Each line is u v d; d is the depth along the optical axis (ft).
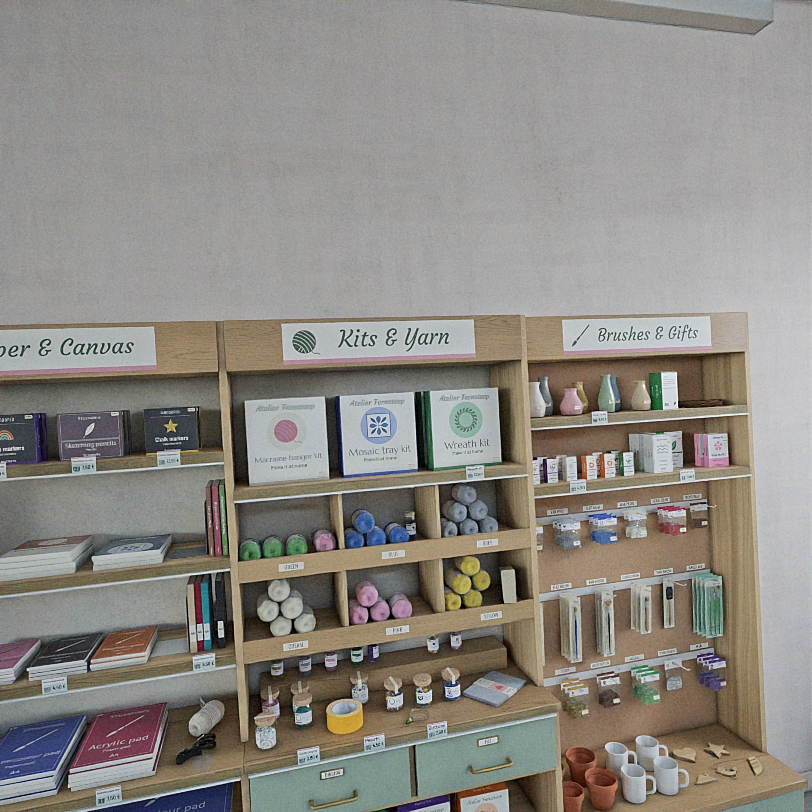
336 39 7.079
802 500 8.805
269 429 6.138
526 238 7.695
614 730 8.015
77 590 6.395
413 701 6.509
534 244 7.723
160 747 5.818
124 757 5.410
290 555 6.027
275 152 6.911
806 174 8.796
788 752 8.762
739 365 7.690
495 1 3.851
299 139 6.978
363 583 6.569
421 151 7.343
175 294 6.650
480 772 5.977
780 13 8.667
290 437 6.195
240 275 6.821
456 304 7.464
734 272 8.490
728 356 7.860
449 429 6.626
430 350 6.316
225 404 5.845
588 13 4.027
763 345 8.620
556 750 6.384
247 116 6.832
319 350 6.028
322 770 5.709
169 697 6.629
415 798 5.999
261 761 5.567
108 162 6.475
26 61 6.277
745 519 7.739
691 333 7.346
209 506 5.936
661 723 8.195
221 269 6.769
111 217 6.485
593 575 7.927
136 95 6.542
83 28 6.409
